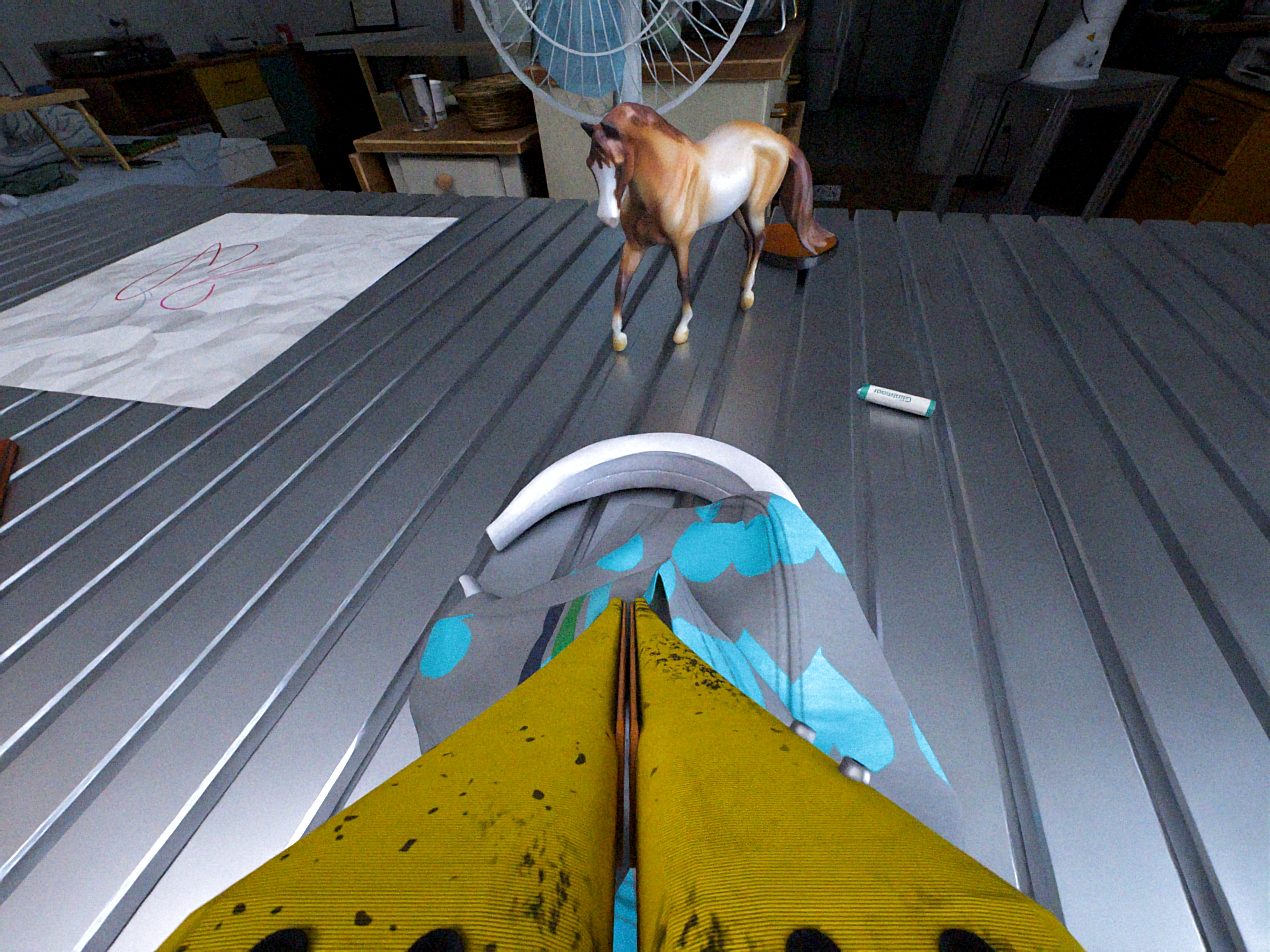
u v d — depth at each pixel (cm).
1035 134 190.1
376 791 5.9
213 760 18.5
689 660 9.9
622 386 34.0
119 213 70.2
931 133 288.3
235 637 22.9
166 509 28.0
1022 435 29.8
